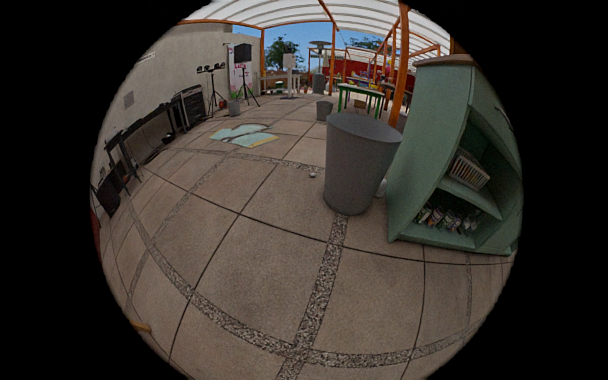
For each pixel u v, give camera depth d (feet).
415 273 1.741
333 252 2.114
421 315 1.199
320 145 4.396
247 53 5.705
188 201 2.681
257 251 2.073
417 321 1.139
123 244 1.384
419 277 1.676
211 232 2.219
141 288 0.986
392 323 1.239
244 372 0.673
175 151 4.673
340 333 1.252
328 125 1.769
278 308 1.505
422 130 1.520
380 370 0.661
